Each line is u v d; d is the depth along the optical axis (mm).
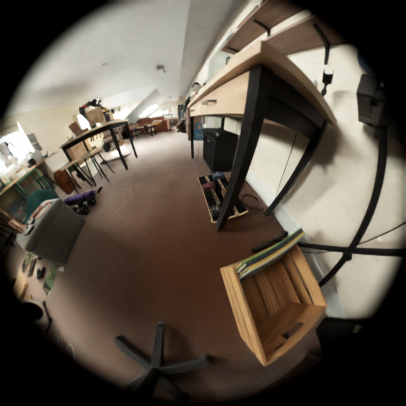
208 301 302
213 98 311
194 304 289
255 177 876
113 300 220
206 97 380
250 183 970
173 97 4093
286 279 284
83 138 654
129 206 720
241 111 188
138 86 1876
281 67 61
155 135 3413
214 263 452
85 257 332
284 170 516
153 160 1412
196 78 1986
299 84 80
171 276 389
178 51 658
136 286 316
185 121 2949
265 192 767
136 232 559
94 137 2275
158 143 2263
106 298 212
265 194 770
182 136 2860
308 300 131
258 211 719
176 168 1198
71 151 1268
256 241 535
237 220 662
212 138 919
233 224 638
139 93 2251
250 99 143
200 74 1587
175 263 444
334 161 208
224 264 445
